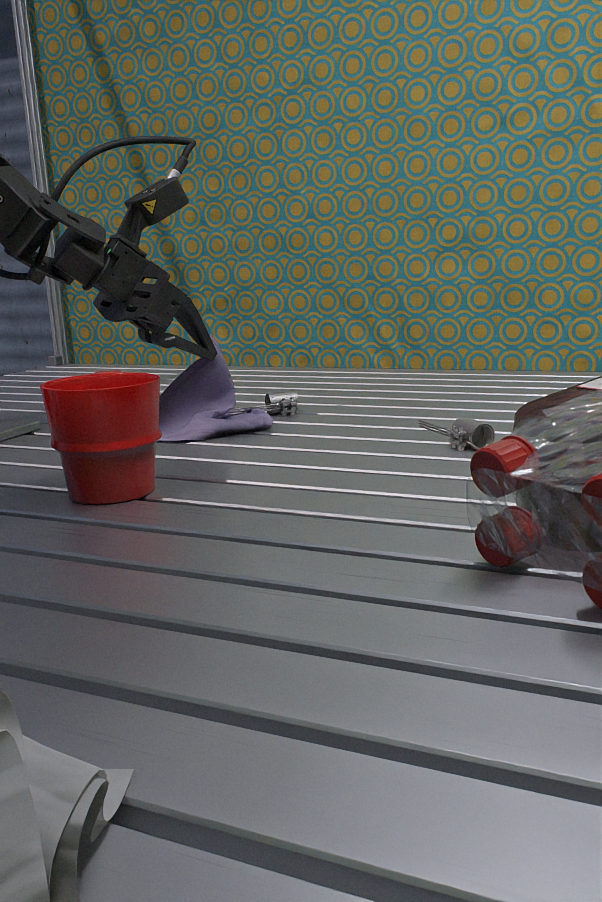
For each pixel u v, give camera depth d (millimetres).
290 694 269
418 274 1080
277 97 1092
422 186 1046
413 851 194
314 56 1057
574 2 922
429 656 291
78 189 1259
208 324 1231
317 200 1108
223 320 1219
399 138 1042
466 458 588
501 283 1040
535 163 985
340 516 464
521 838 197
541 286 1021
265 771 228
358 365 1151
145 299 622
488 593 345
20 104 3235
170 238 1217
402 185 1056
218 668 288
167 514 477
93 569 391
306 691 270
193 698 269
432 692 267
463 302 1066
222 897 182
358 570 377
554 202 988
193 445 667
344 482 534
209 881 187
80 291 1311
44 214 593
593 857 190
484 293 1052
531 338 1043
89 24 1174
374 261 1100
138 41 1151
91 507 497
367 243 1097
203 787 222
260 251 1163
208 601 348
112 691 282
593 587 319
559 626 318
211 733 248
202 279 1214
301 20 1051
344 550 408
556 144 970
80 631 323
